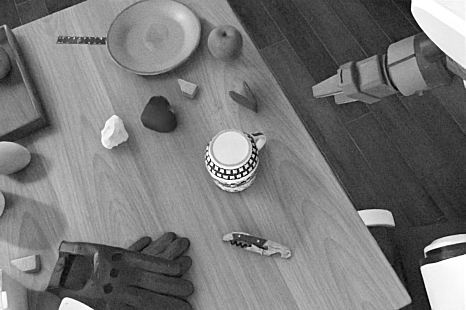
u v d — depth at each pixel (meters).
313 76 1.755
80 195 0.777
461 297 0.771
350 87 0.703
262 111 0.826
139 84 0.870
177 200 0.761
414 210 1.498
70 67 0.899
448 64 0.443
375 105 1.681
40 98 0.871
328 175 0.763
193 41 0.885
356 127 1.646
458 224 1.300
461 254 0.799
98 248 0.699
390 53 0.674
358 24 1.852
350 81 0.697
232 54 0.837
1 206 0.759
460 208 1.491
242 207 0.748
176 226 0.742
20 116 0.850
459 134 1.607
